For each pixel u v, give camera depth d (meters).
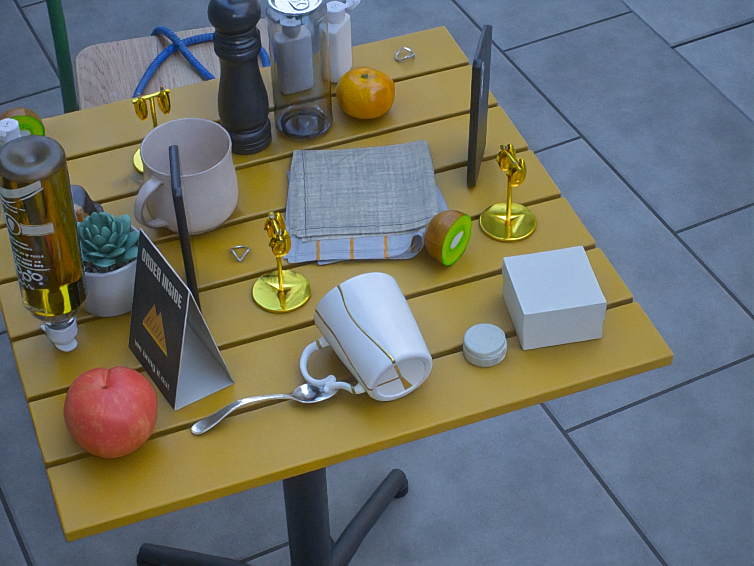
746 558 2.240
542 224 1.679
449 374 1.527
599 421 2.431
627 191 2.818
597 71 3.076
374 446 1.471
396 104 1.834
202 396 1.512
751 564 2.232
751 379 2.487
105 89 2.308
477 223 1.682
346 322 1.481
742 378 2.489
